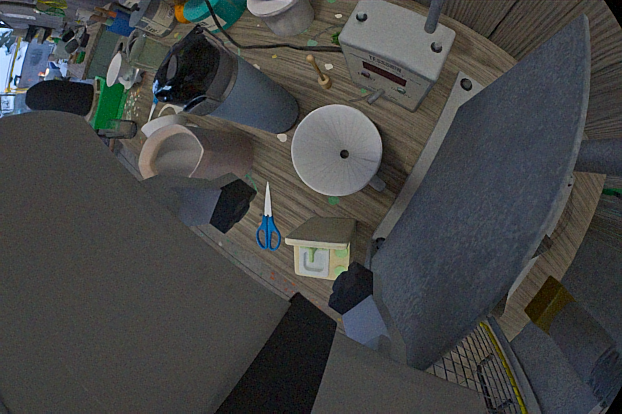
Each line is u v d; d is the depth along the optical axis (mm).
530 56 55
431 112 290
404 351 56
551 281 84
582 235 180
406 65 173
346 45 196
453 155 156
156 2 330
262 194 425
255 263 1531
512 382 137
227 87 181
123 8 604
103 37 630
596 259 91
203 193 71
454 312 64
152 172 337
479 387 1031
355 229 360
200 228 1671
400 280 138
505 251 53
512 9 119
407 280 127
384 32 170
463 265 76
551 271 227
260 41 365
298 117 359
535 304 91
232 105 209
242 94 206
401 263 157
